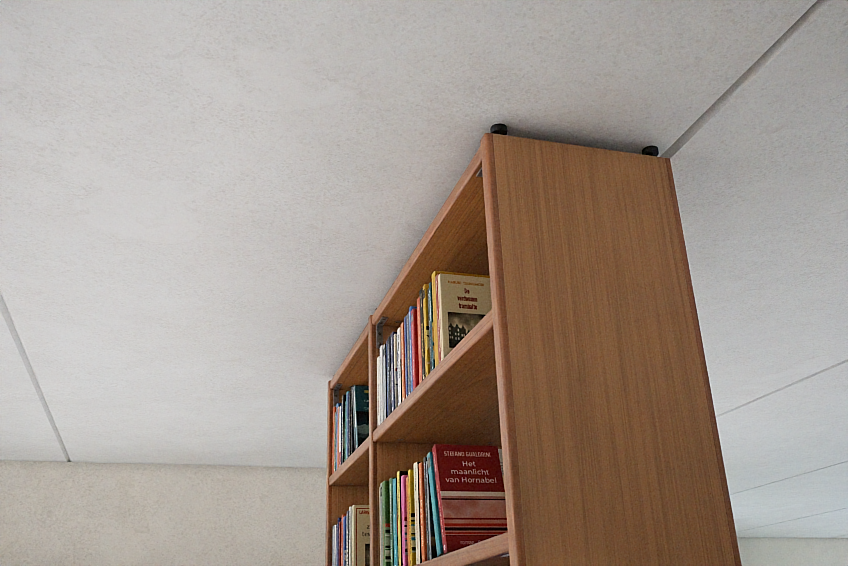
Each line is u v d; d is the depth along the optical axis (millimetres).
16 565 3353
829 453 3940
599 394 1216
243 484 3727
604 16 1141
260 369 2498
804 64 1252
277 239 1720
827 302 2151
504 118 1354
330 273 1883
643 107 1339
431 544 1475
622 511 1153
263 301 2019
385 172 1494
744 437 3565
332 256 1803
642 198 1387
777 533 6913
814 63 1250
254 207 1595
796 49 1219
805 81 1290
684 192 1597
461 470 1497
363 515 2110
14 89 1243
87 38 1147
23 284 1882
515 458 1139
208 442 3322
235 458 3607
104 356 2344
